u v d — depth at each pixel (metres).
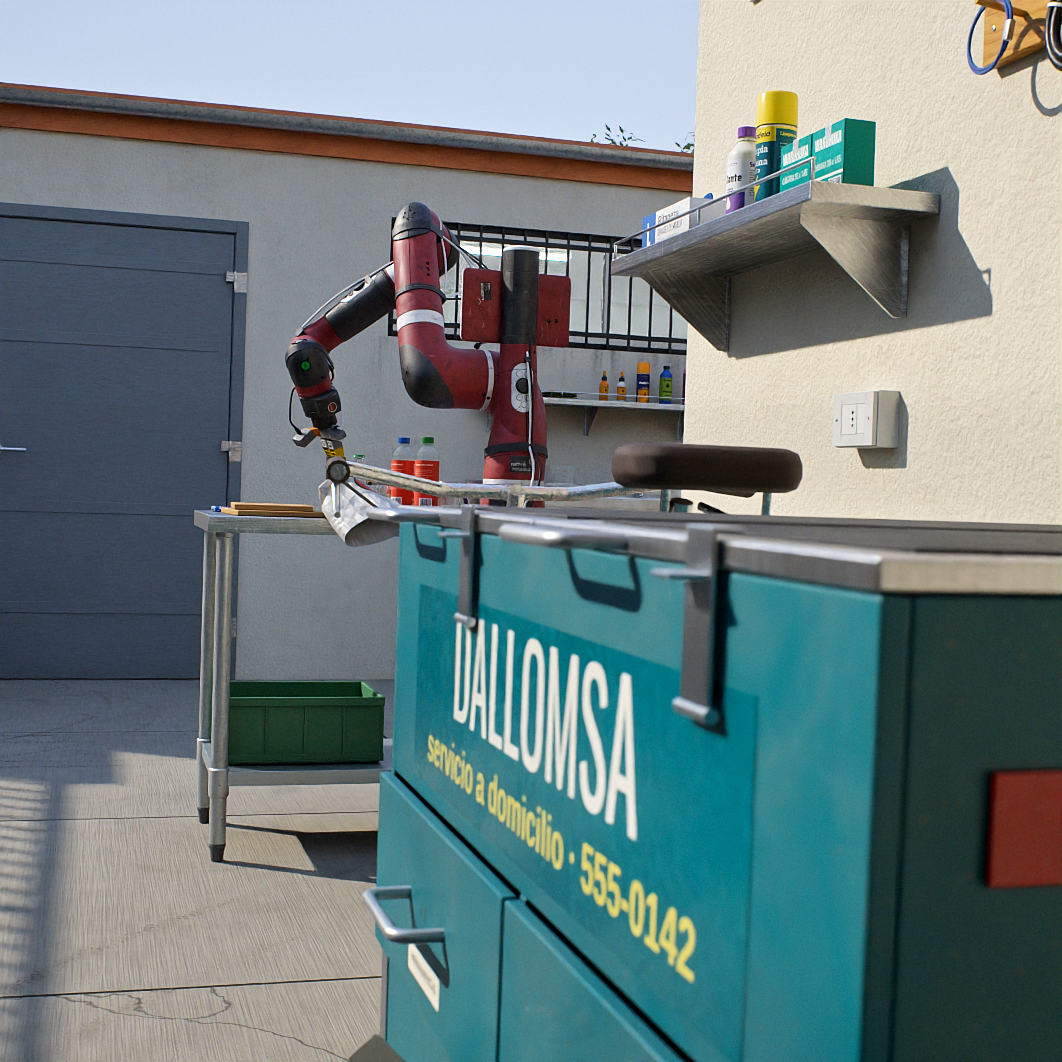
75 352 6.525
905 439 2.111
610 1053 0.692
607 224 7.207
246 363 6.741
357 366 6.886
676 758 0.655
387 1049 0.949
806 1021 0.532
